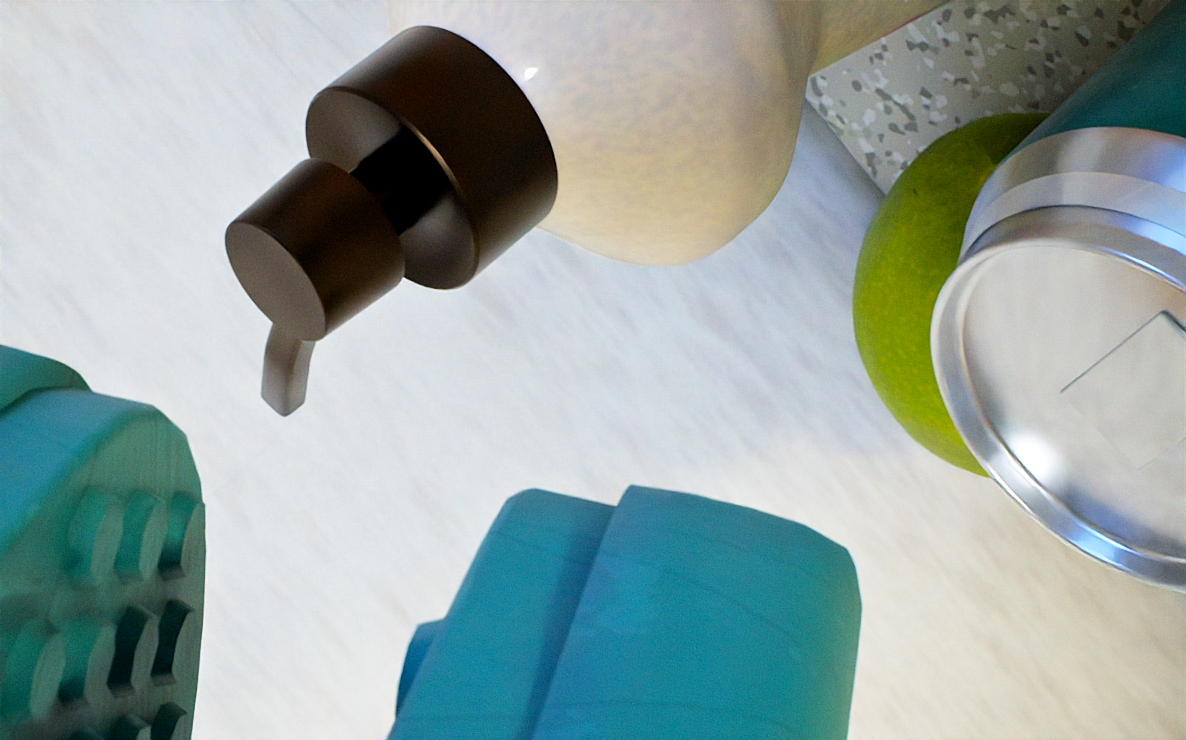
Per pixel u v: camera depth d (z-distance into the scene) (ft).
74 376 0.228
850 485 1.494
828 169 1.552
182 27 1.396
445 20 0.911
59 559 0.200
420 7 0.926
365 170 0.901
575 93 0.893
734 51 0.875
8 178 1.329
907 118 1.426
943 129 1.409
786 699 0.178
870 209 1.556
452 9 0.909
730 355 1.484
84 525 0.201
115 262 1.341
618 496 1.427
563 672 0.175
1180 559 0.924
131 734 0.230
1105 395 0.885
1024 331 0.902
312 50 1.426
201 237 1.365
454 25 0.907
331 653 1.329
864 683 1.459
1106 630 1.541
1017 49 1.320
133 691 0.226
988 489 1.534
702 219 0.939
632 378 1.452
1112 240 0.828
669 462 1.447
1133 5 1.236
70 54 1.363
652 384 1.457
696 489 1.449
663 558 0.192
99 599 0.215
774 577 0.194
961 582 1.507
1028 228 0.862
